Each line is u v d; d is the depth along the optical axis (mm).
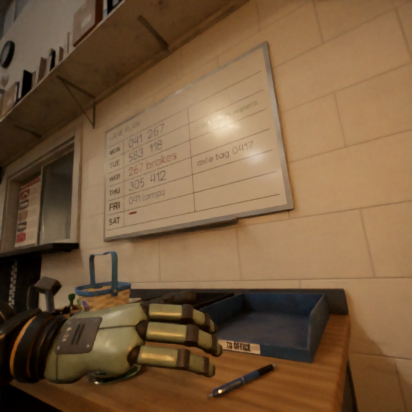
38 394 403
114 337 225
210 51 1122
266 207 847
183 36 1207
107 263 1323
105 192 1396
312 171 796
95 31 1159
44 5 2434
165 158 1161
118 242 1296
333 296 689
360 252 693
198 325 259
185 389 335
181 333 234
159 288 1091
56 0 2267
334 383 323
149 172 1210
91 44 1224
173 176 1115
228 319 688
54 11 2255
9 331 228
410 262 630
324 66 823
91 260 916
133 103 1397
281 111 886
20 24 2805
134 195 1249
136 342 221
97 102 1599
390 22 732
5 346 224
